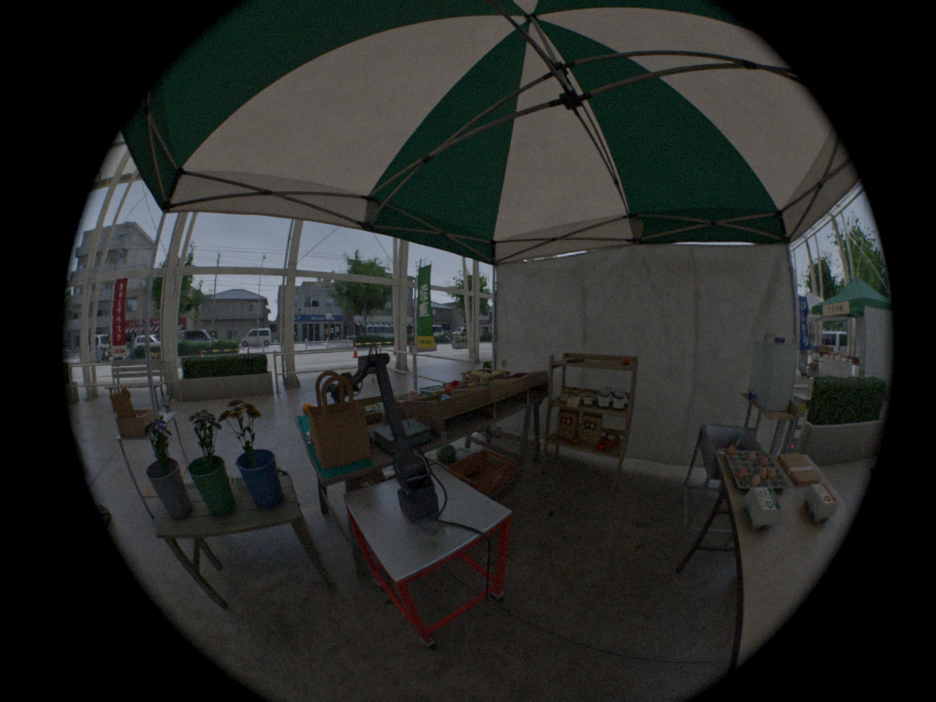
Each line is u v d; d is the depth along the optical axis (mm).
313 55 333
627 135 943
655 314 1561
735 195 817
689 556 502
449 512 613
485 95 928
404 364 6531
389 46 472
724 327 1156
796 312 612
